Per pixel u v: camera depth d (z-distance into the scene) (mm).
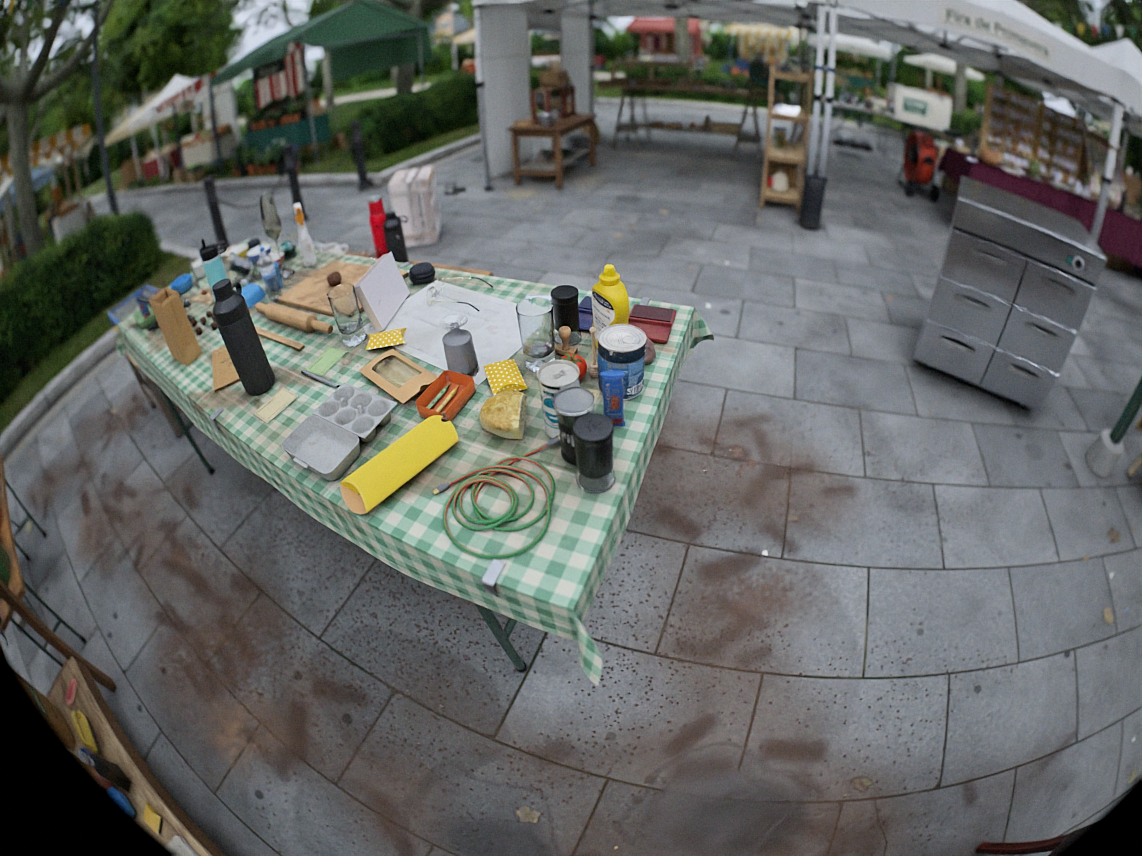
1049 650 676
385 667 905
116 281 2389
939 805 394
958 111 9902
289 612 975
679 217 3836
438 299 1221
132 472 1232
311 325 1055
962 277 1719
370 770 599
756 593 1172
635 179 4823
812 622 1058
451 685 897
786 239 3471
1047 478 1309
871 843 369
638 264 3072
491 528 633
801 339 2323
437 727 773
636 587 1217
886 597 1079
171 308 851
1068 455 1377
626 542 1362
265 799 362
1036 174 3370
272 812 332
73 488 964
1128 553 800
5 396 1029
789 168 4536
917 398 1874
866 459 1599
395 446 726
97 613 552
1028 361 1574
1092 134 3134
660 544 1352
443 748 719
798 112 3883
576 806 610
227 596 938
